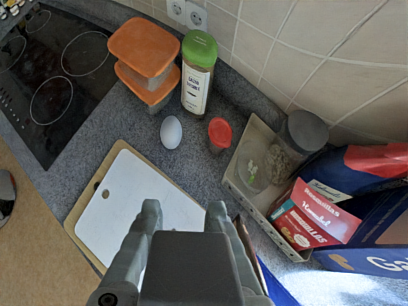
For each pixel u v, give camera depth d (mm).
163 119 660
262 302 67
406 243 288
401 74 296
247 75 502
